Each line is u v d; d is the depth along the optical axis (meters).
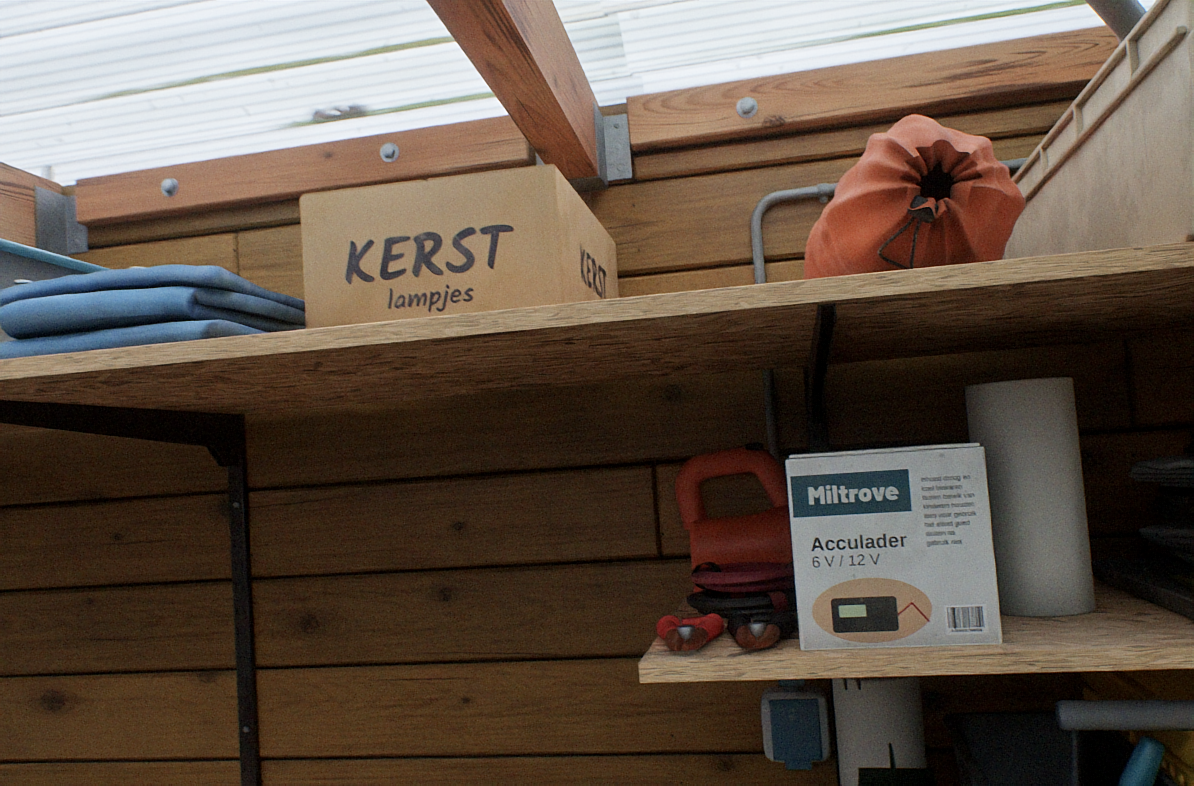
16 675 1.468
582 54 1.219
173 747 1.404
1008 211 0.795
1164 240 0.697
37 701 1.449
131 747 1.416
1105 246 0.823
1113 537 1.195
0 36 1.014
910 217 0.759
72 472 1.457
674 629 0.880
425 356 0.866
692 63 1.234
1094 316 0.913
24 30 1.005
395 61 1.240
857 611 0.820
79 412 1.092
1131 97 0.737
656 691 1.280
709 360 1.084
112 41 1.119
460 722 1.327
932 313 0.810
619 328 0.769
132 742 1.416
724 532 1.162
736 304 0.714
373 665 1.364
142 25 1.101
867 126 1.271
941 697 1.214
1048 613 0.901
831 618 0.823
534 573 1.318
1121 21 0.913
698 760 1.266
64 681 1.442
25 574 1.464
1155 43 0.684
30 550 1.464
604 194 1.328
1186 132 0.645
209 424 1.334
